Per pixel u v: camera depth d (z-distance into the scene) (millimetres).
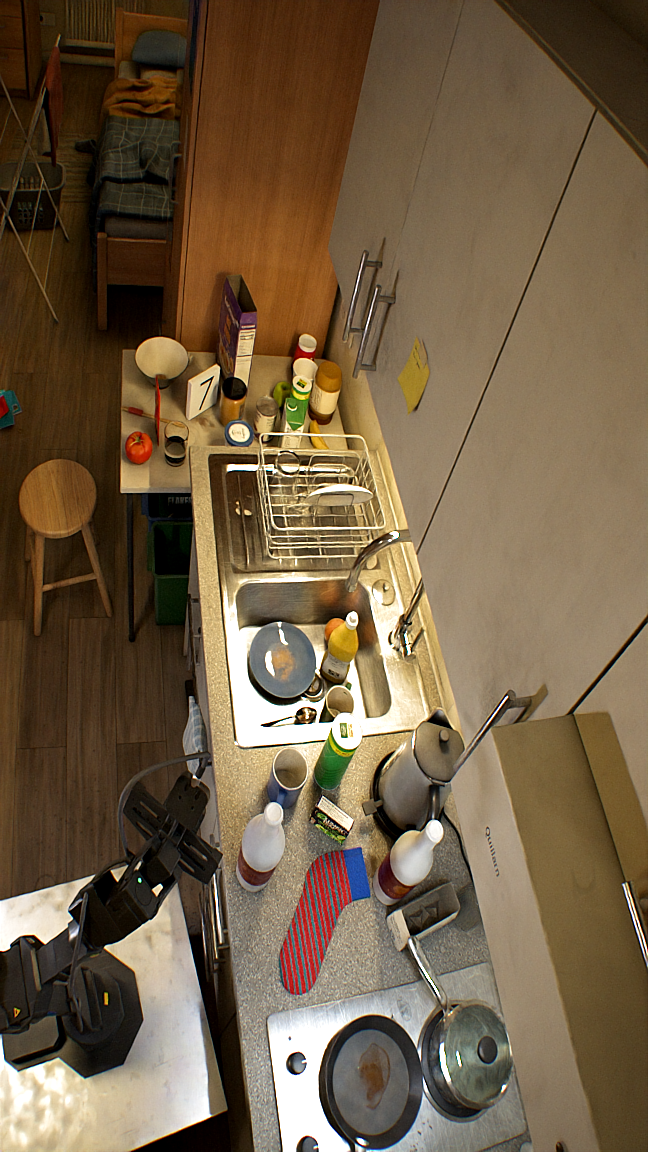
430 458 1010
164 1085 1189
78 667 2417
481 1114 1124
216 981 1777
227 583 1639
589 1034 505
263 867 1148
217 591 1623
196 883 2119
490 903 640
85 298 3530
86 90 4975
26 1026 877
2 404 2904
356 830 1389
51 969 828
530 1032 559
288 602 1743
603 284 608
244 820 1347
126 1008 1240
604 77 679
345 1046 1139
